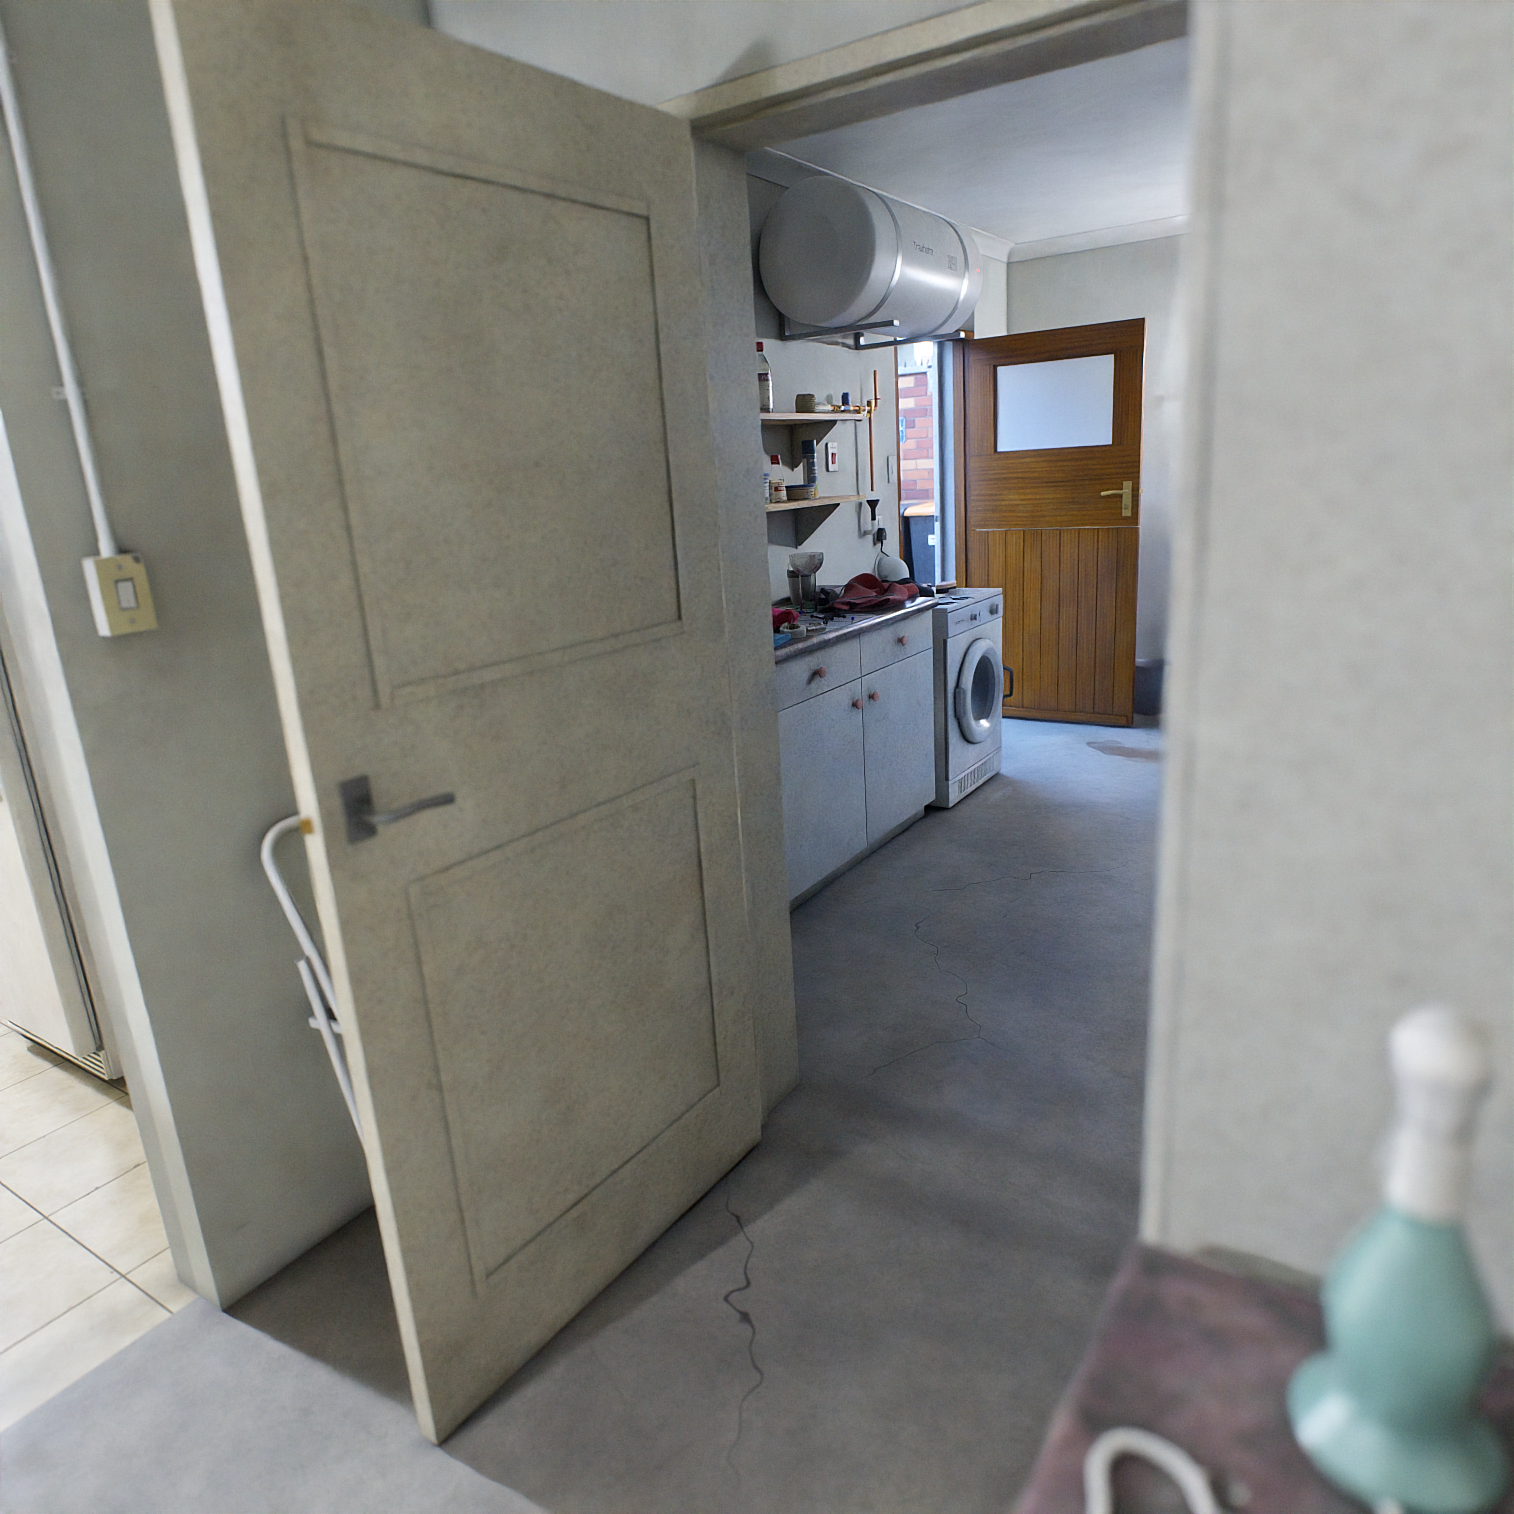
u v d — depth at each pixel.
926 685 4.042
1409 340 0.559
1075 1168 2.120
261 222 1.172
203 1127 1.826
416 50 1.307
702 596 1.893
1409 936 0.634
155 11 1.088
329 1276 1.957
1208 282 0.605
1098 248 5.385
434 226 1.356
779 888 2.312
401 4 1.934
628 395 1.682
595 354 1.614
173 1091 1.775
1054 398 5.702
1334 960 0.662
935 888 3.544
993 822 4.140
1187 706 0.674
